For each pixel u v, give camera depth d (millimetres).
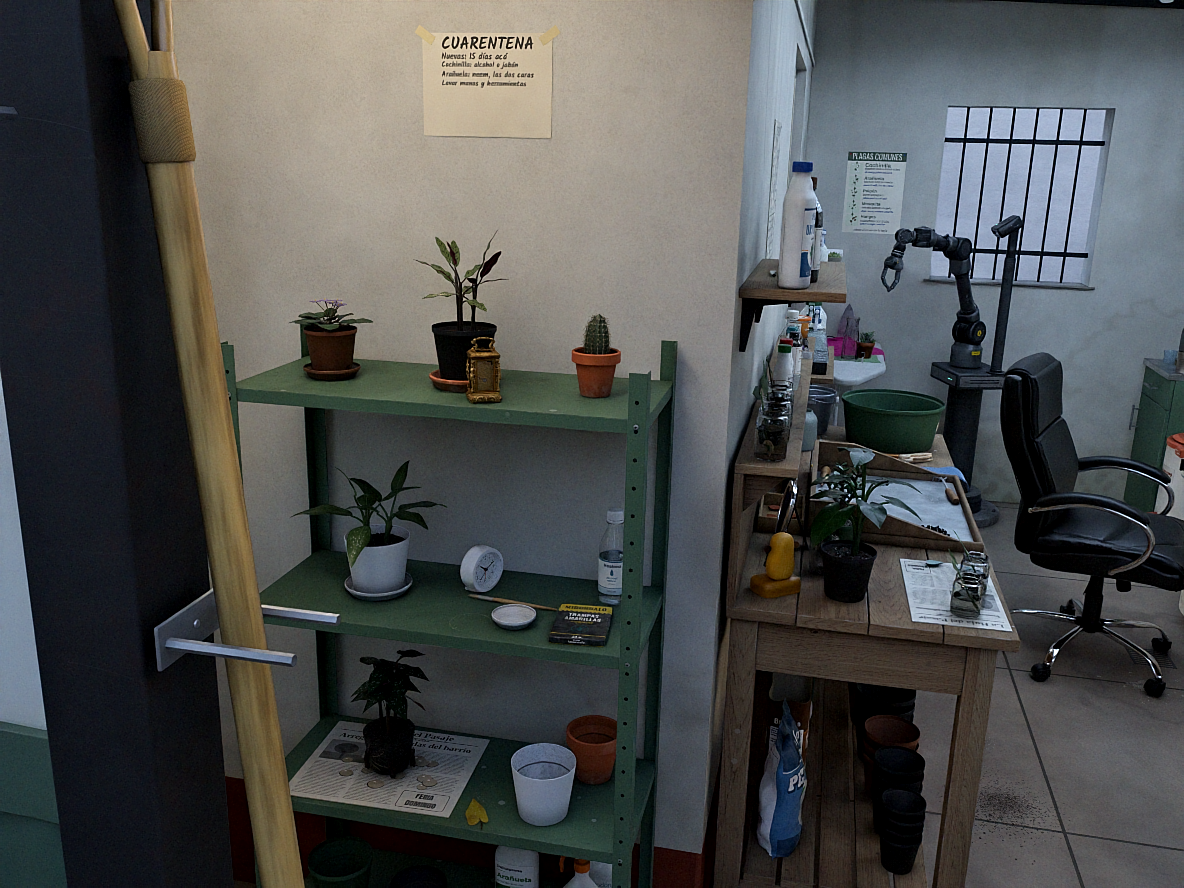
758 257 2553
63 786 697
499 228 2064
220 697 2511
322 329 2025
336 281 2169
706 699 2229
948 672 2191
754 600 2261
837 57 5395
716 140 1931
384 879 2397
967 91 5303
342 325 2000
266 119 2112
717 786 2666
